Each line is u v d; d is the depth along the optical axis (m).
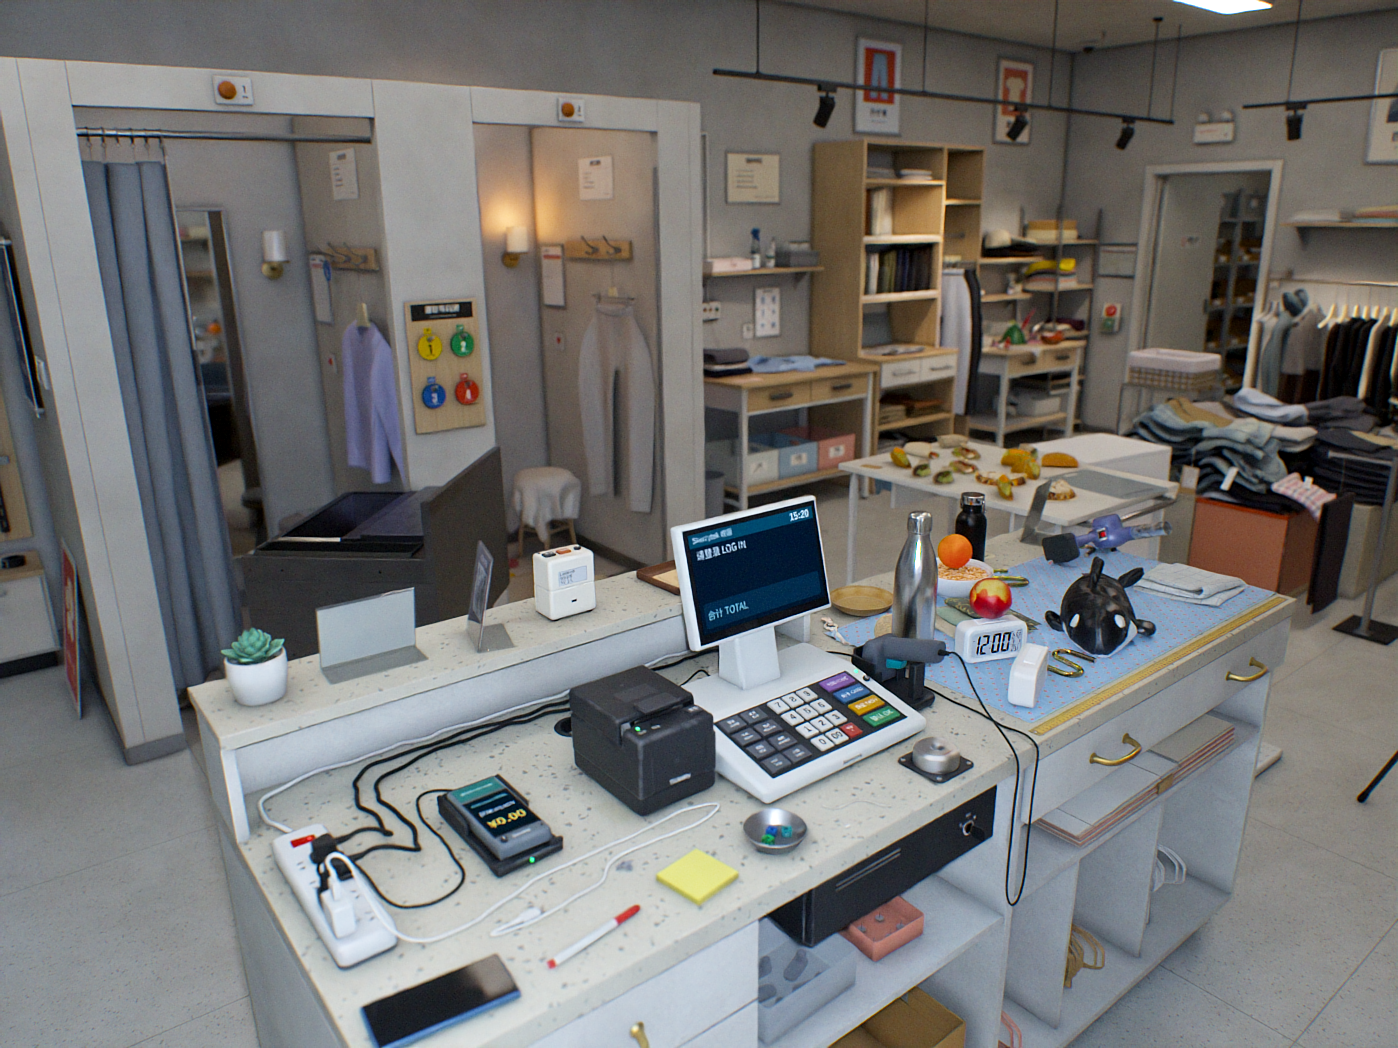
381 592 2.985
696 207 4.217
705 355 5.808
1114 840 2.218
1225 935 2.442
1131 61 7.392
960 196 6.876
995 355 7.001
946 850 1.512
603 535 5.294
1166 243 7.660
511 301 5.255
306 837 1.318
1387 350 5.972
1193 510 4.687
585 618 1.693
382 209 3.417
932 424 6.943
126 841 2.876
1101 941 2.280
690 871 1.281
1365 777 3.123
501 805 1.378
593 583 1.709
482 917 1.210
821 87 4.769
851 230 6.179
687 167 4.143
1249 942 2.416
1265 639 2.136
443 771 1.543
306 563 2.977
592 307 4.953
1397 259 6.285
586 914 1.218
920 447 3.918
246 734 1.326
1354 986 2.264
